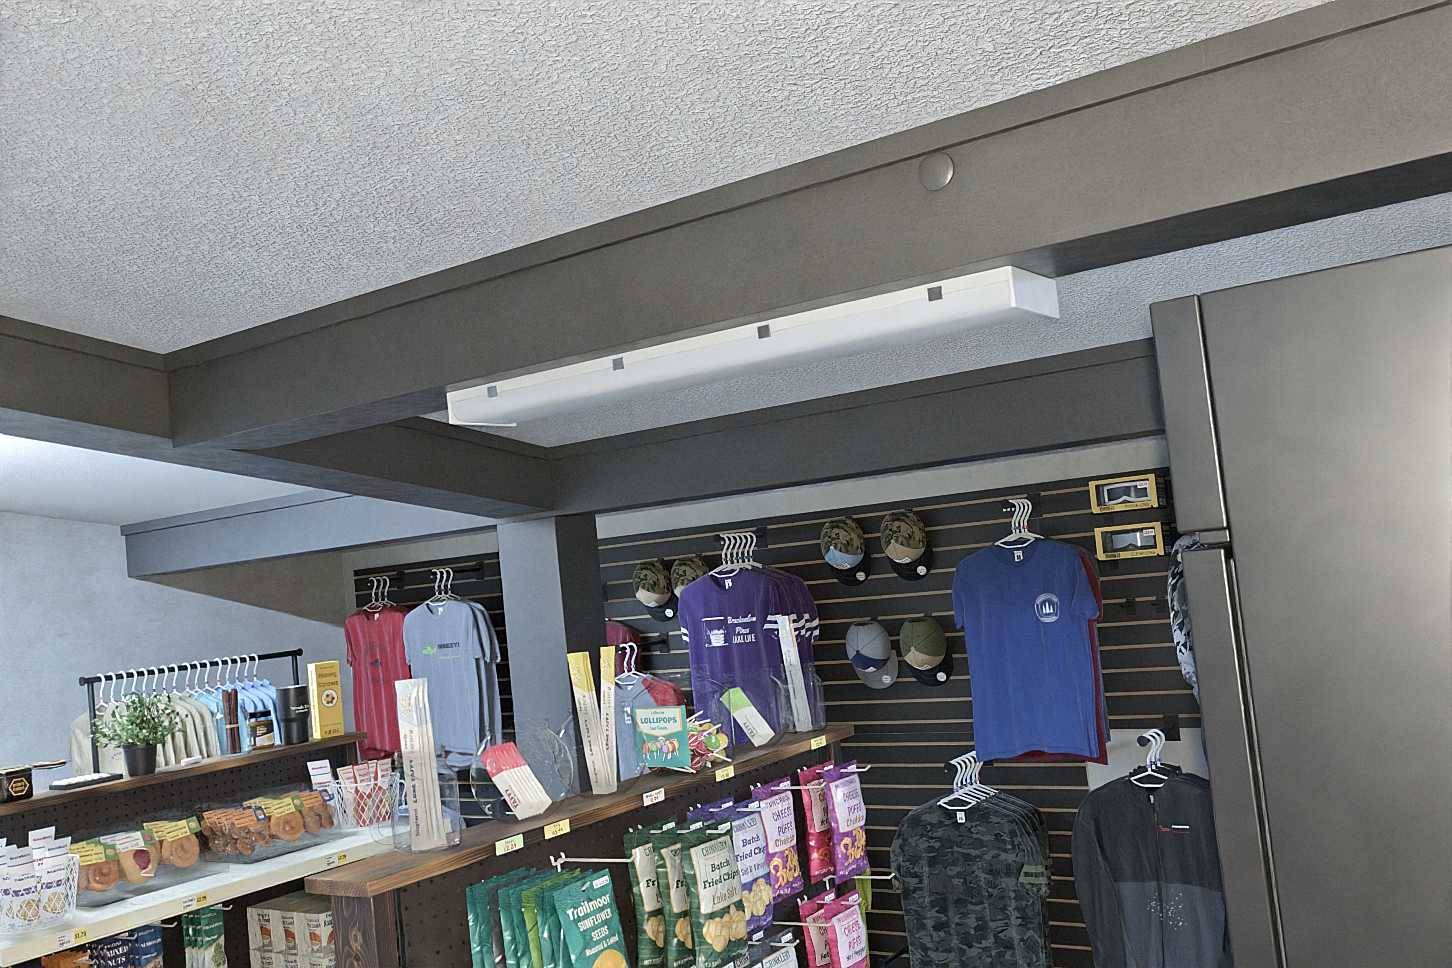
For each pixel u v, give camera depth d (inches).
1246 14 68.64
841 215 84.46
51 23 67.53
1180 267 106.20
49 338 116.08
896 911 190.48
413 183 87.67
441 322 104.91
